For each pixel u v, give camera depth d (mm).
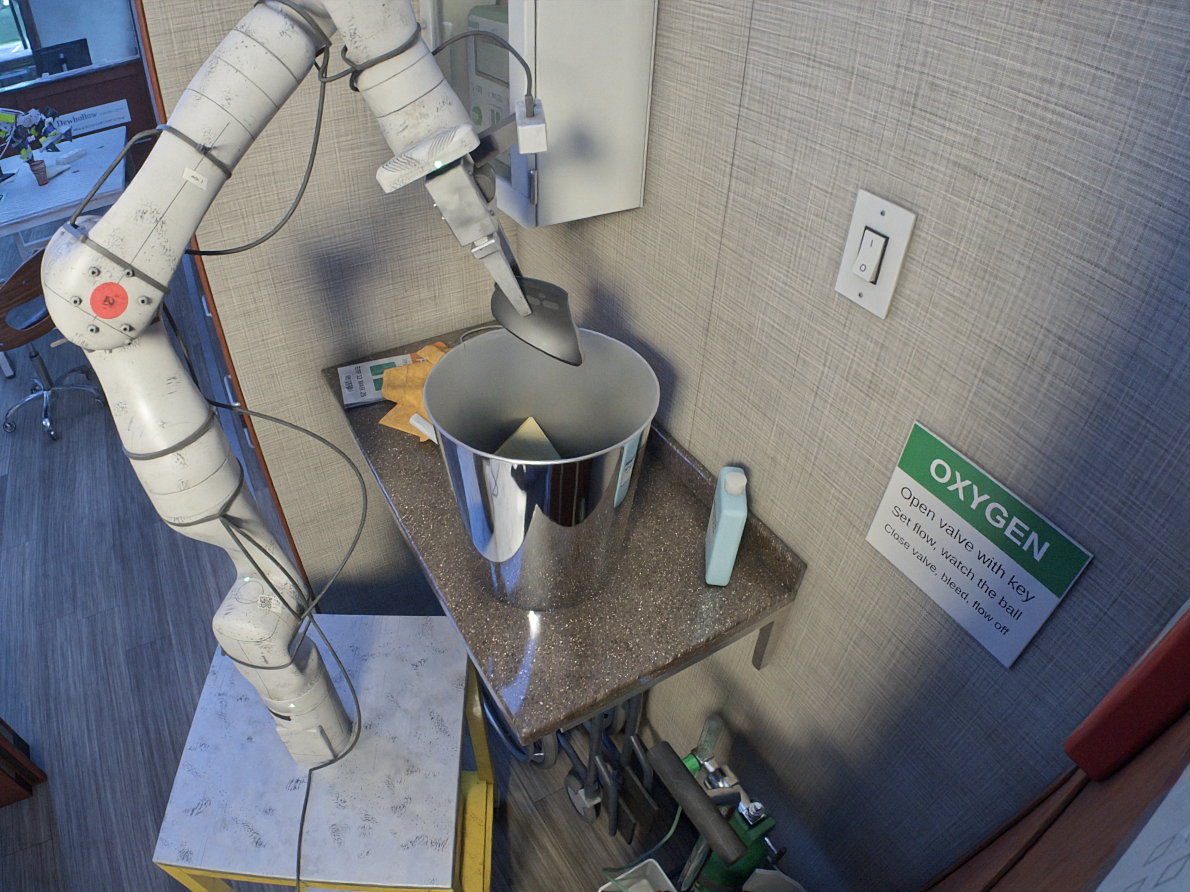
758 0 674
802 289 776
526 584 871
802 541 921
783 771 1148
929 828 851
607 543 863
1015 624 646
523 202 891
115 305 470
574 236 1186
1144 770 297
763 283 828
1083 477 545
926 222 607
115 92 4582
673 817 1632
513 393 956
